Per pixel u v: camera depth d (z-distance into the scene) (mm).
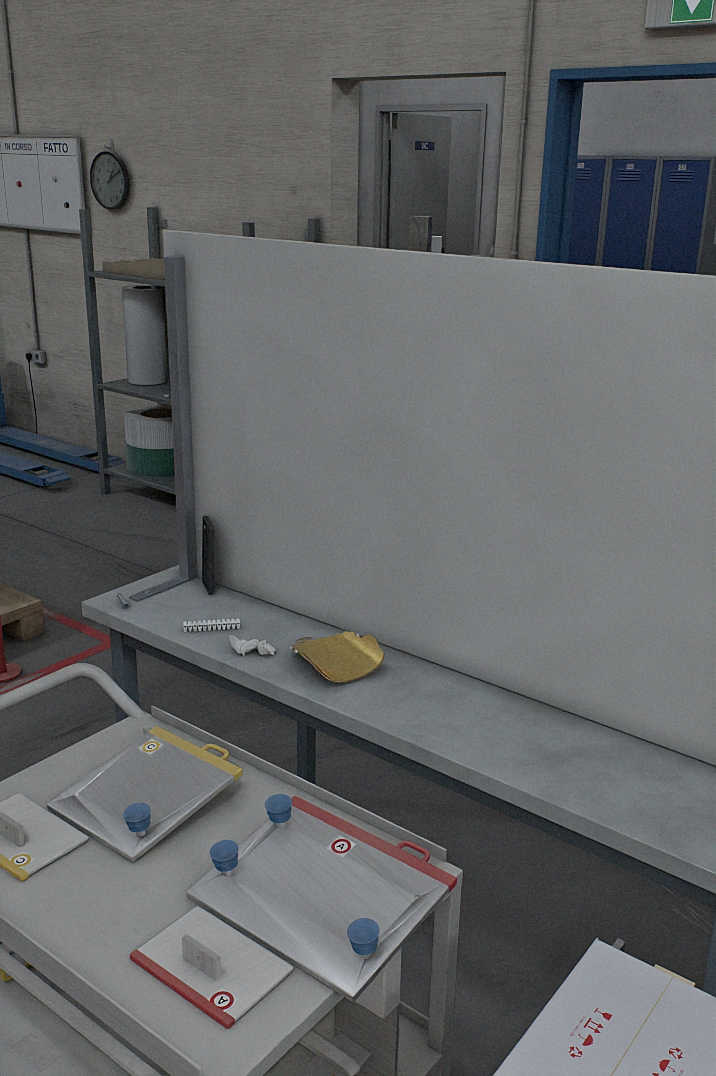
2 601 3943
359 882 1369
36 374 6576
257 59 4803
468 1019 2259
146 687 3622
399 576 2003
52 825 1513
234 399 2159
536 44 3950
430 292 1783
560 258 4253
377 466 1963
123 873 1428
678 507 1603
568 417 1681
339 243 4873
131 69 5328
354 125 4764
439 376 1818
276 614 2211
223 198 5168
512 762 1686
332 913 1325
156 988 1234
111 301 5923
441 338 1794
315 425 2035
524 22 3957
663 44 3662
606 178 5800
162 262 5302
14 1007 1611
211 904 1354
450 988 1508
